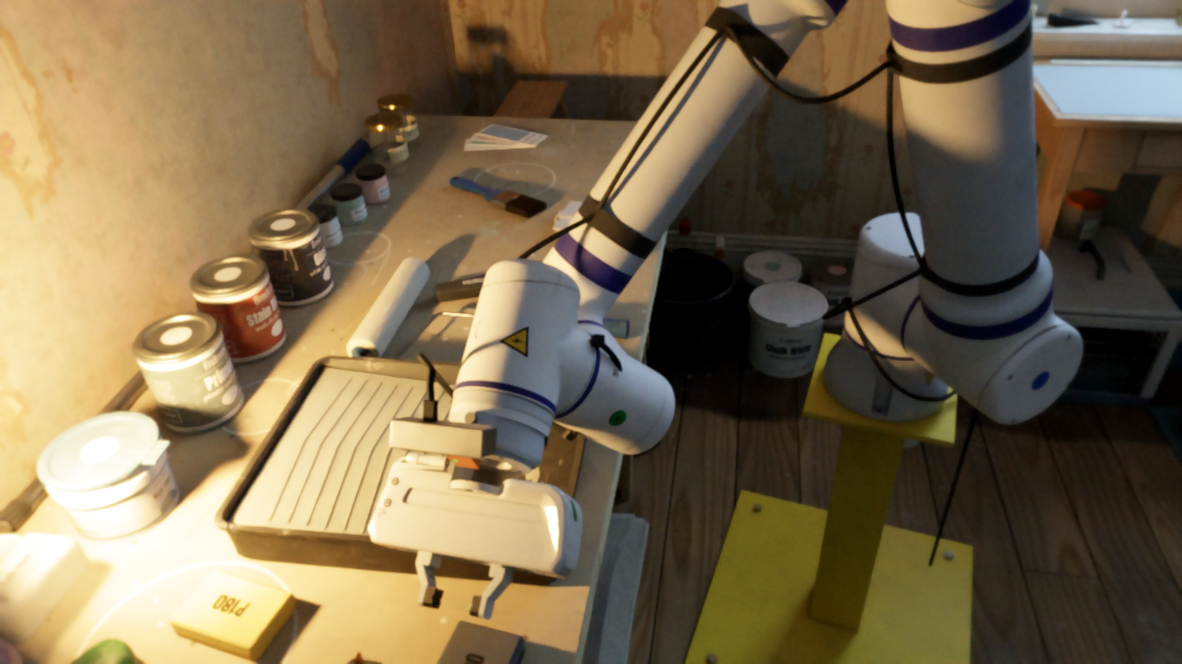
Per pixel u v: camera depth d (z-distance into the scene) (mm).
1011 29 806
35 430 1080
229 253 1470
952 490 1503
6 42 998
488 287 839
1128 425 2211
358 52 1905
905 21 826
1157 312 2113
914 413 1342
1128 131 1925
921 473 2098
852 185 2574
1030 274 1030
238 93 1463
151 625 871
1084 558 1872
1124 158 1961
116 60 1174
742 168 2601
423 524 782
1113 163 1972
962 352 1110
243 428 1115
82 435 974
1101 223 2512
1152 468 2084
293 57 1633
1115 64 2165
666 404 929
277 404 1153
